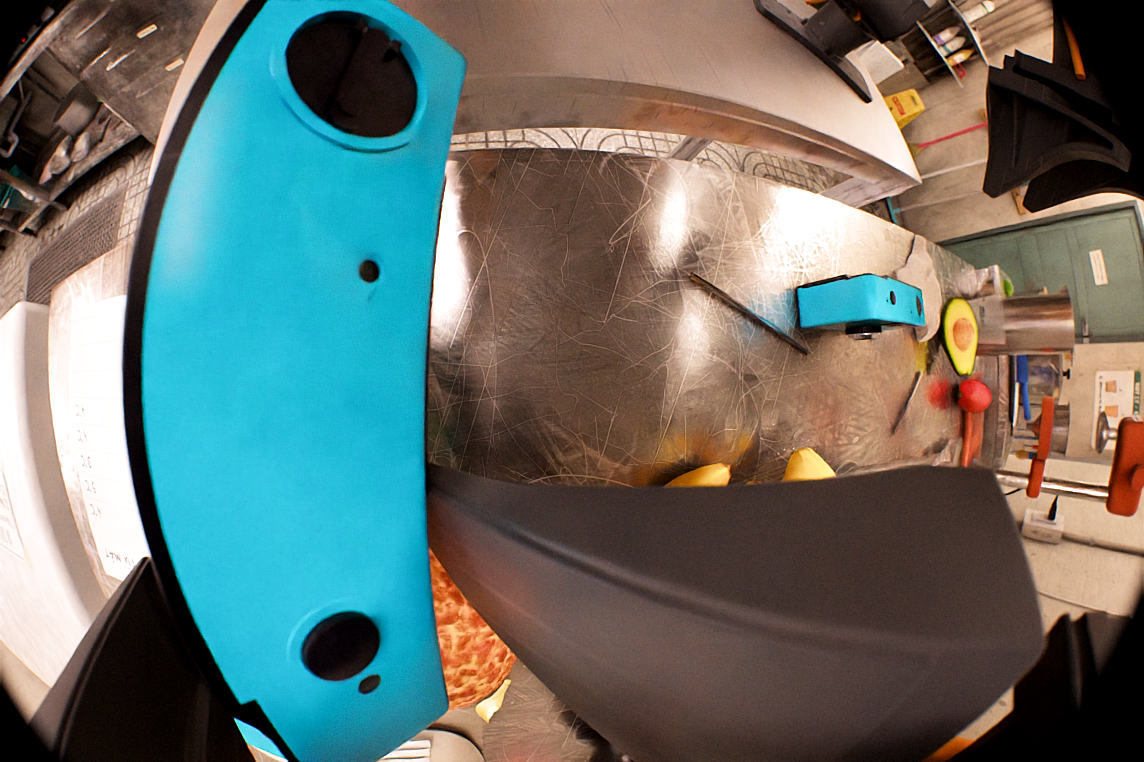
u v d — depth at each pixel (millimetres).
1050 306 144
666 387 175
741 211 188
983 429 418
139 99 363
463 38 127
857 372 220
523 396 158
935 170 1234
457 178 150
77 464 84
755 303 190
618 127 200
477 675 98
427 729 142
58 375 80
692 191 179
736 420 186
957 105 795
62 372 82
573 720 167
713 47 165
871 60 741
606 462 168
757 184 193
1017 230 749
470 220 152
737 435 187
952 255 322
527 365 159
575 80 145
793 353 198
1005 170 59
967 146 886
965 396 285
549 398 161
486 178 153
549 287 160
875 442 231
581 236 164
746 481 190
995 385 383
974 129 750
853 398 218
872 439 229
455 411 152
